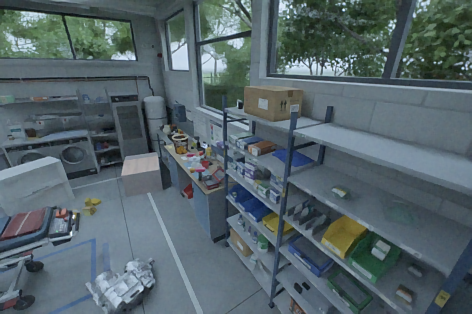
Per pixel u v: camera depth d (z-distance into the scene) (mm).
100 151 4448
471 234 936
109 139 4907
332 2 5753
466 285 1065
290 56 9519
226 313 1961
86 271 2352
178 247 2673
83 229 2956
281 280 1775
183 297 2094
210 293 2133
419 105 1071
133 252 2596
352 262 1146
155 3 4049
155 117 4804
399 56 1206
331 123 1448
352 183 1342
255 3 1902
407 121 1126
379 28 6056
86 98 4032
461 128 959
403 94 1115
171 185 4064
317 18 6898
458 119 961
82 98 4365
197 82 3612
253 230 2316
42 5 3626
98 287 1928
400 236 922
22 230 1833
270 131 2109
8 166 3638
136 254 2569
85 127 4546
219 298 2088
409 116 1114
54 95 4105
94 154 4524
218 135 3062
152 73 4945
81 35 8623
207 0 10008
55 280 2251
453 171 785
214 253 2590
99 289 1917
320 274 1427
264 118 1545
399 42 1160
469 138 944
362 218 1031
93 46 8598
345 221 1396
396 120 1168
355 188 1287
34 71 3839
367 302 1226
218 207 2539
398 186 1230
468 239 909
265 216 1927
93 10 3799
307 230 1409
